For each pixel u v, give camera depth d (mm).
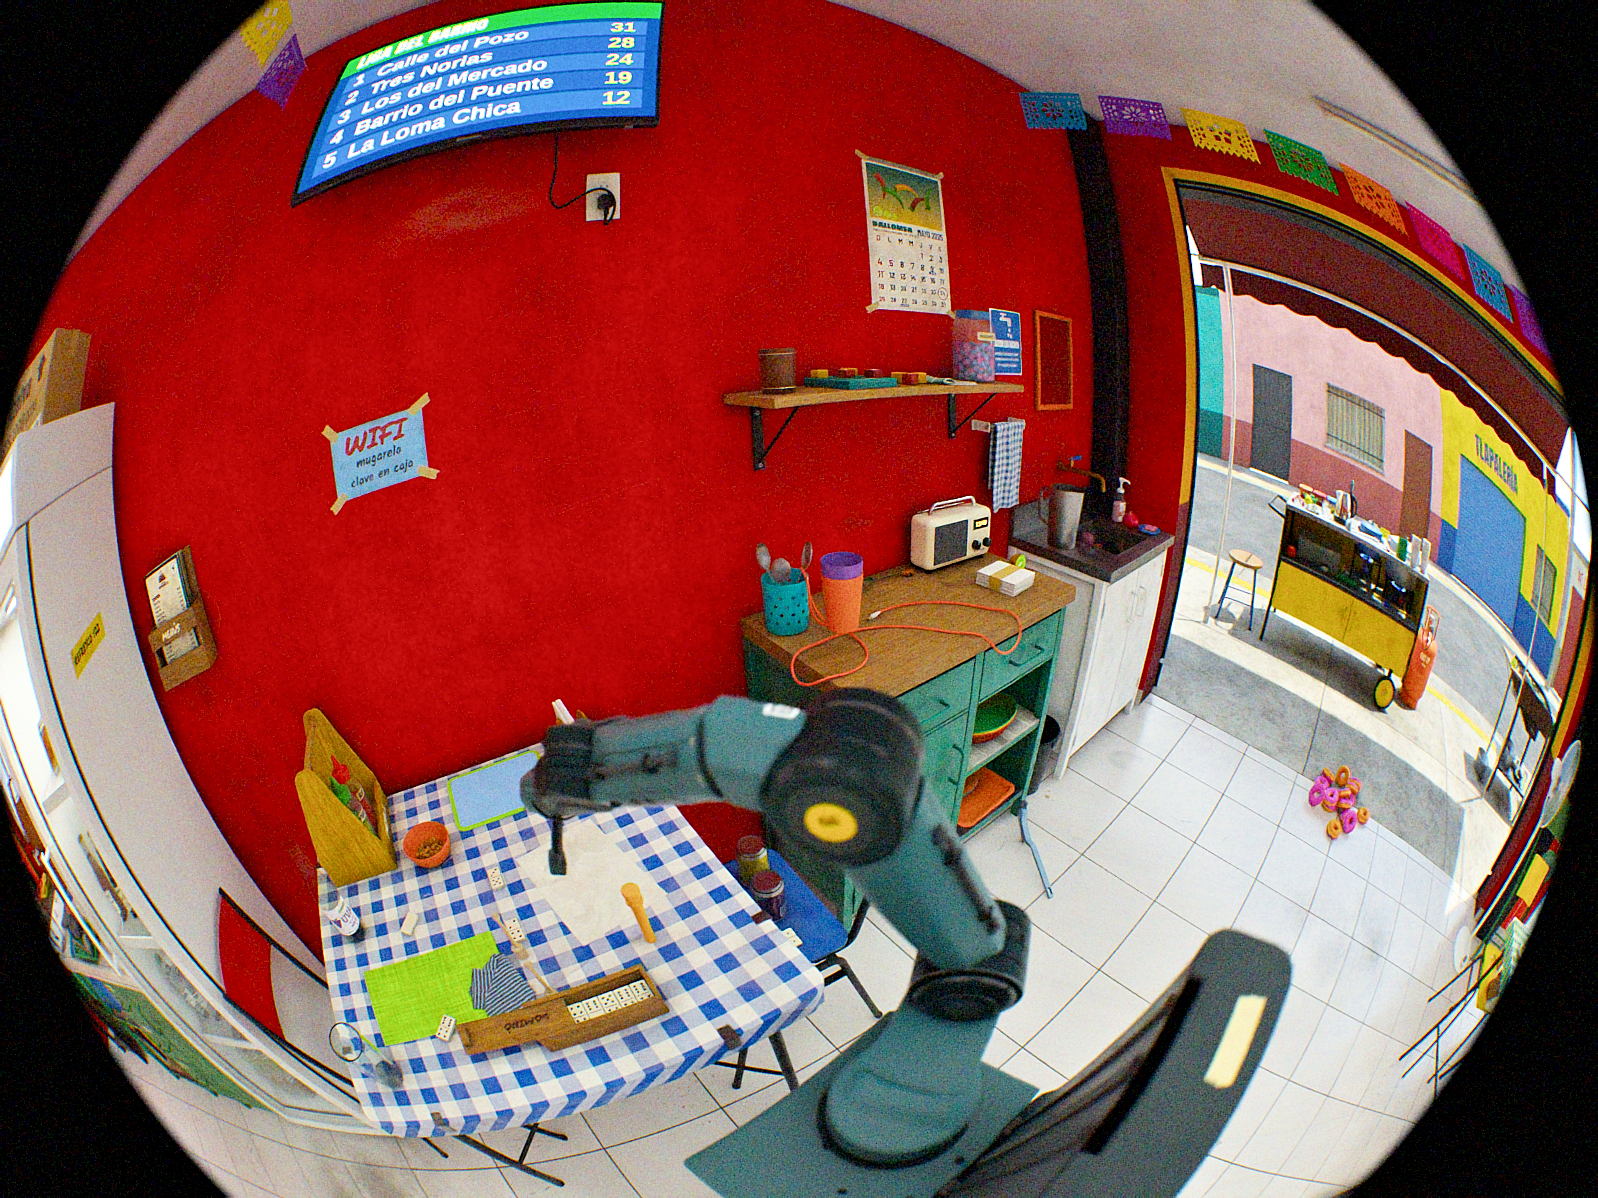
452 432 903
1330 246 1057
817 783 327
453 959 669
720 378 1177
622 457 1122
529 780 533
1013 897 1567
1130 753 2082
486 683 1106
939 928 363
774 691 1416
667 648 1336
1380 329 1113
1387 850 1015
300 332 617
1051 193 1528
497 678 1118
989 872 1675
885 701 373
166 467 463
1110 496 2114
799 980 695
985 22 793
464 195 705
